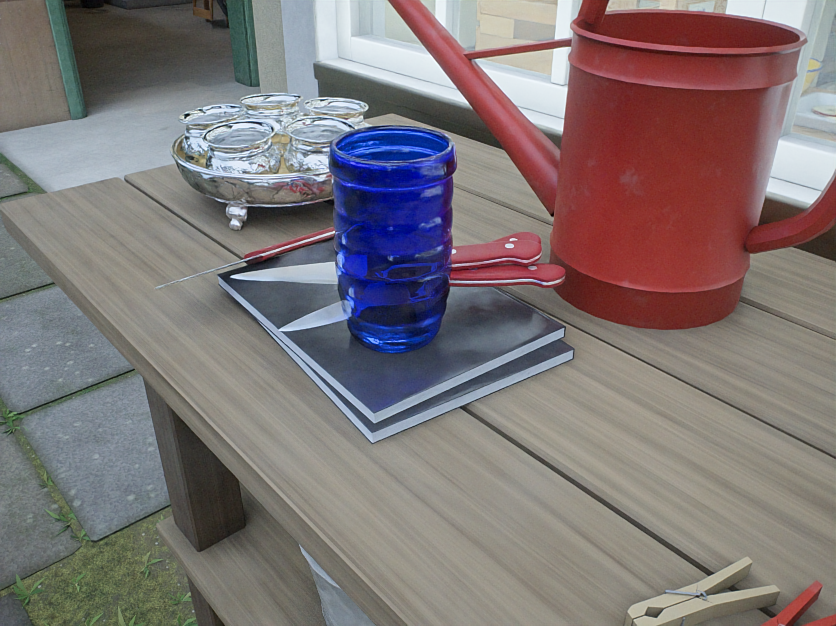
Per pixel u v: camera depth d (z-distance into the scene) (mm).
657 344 557
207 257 680
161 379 530
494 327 541
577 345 555
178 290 626
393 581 368
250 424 473
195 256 682
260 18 1361
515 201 801
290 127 727
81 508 1493
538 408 489
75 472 1583
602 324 581
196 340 559
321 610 869
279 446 455
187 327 575
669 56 479
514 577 371
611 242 556
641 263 552
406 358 506
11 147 3492
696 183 515
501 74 1022
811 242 730
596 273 575
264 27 1361
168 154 3405
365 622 766
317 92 1299
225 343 555
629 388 509
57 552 1399
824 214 515
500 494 421
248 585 899
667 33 614
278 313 557
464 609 354
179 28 6257
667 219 531
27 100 3716
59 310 2177
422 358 506
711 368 530
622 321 580
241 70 4509
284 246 644
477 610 354
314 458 446
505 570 374
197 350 547
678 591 349
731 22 589
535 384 512
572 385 511
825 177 741
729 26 591
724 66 476
